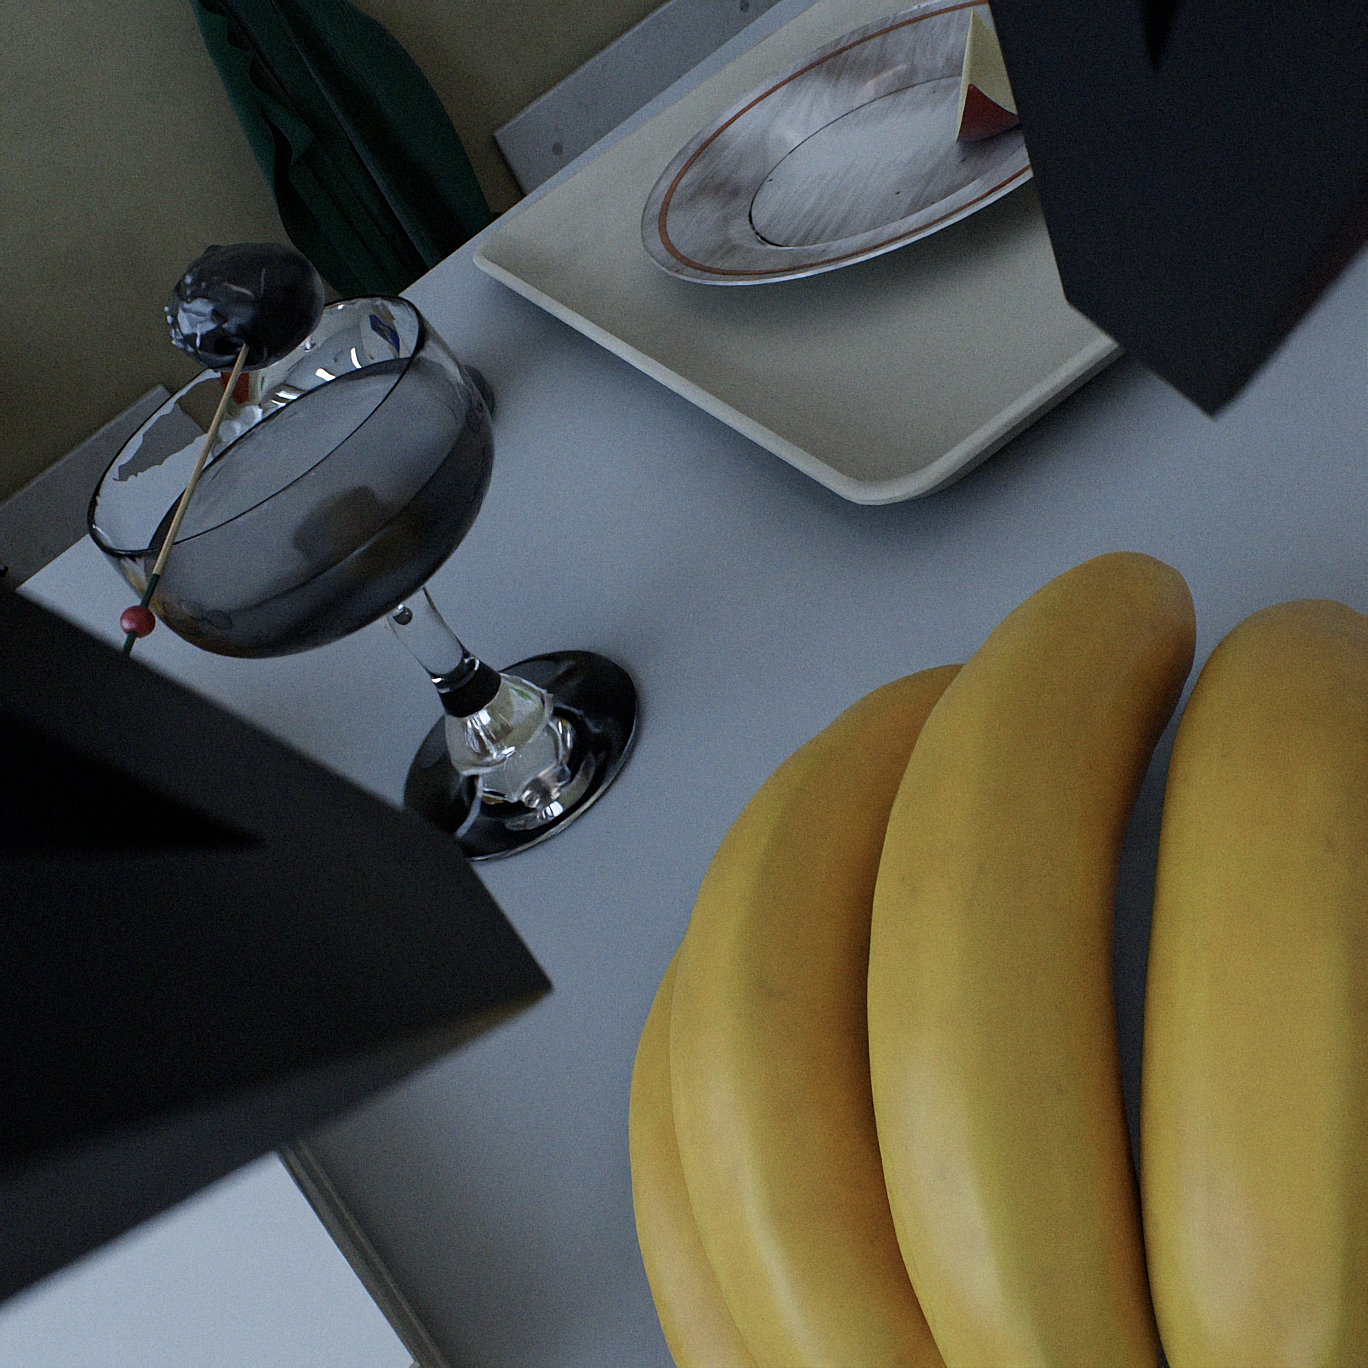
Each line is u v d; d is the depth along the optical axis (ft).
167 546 0.929
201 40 5.985
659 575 1.391
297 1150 1.061
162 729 0.178
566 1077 1.011
